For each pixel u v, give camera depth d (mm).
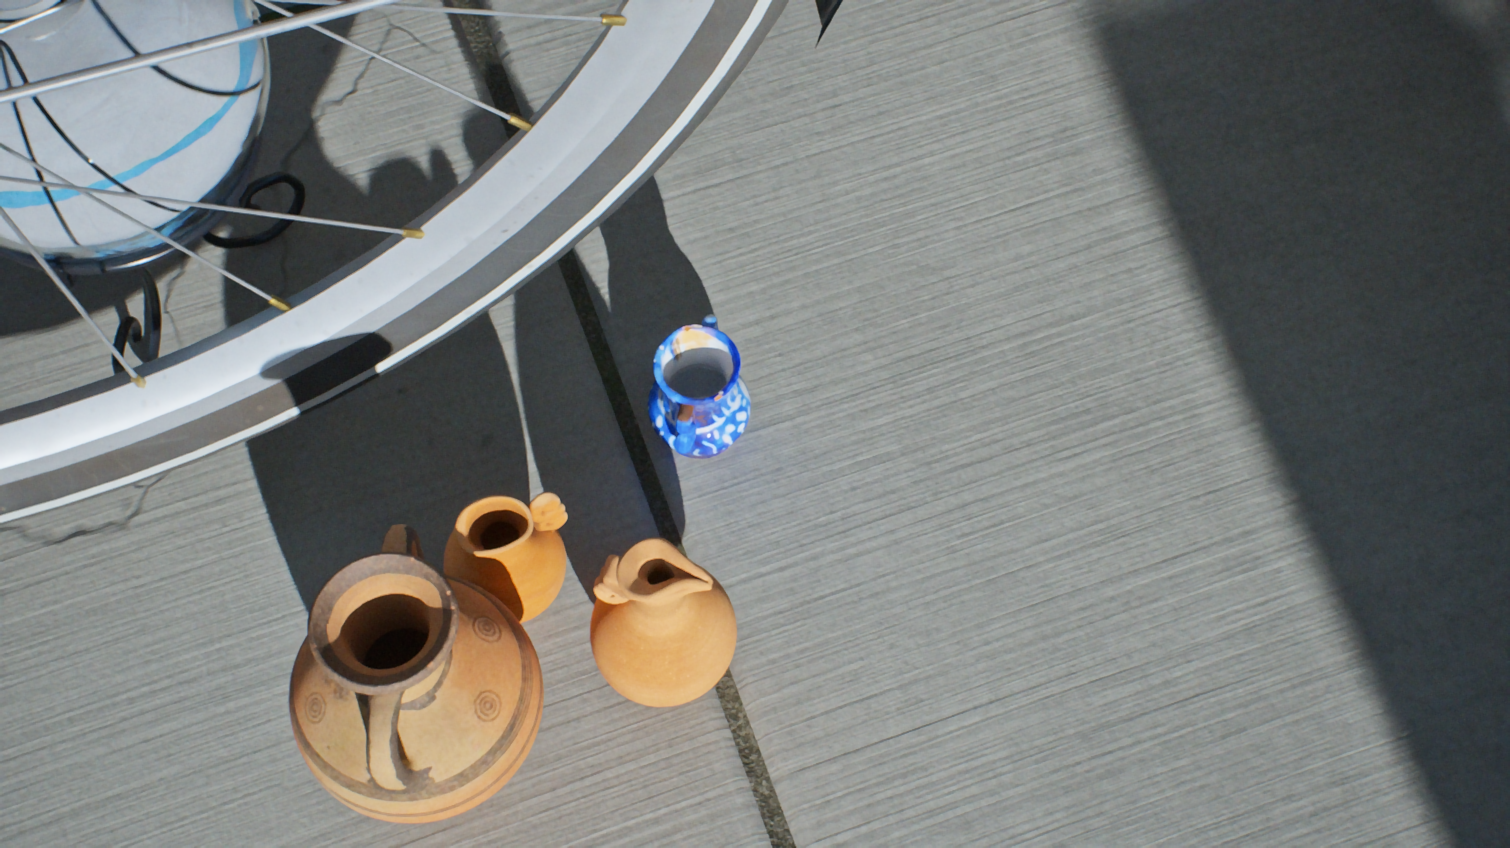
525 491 934
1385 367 961
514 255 834
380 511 930
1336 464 941
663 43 755
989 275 982
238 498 933
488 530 897
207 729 888
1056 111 1021
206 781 878
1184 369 961
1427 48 1035
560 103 784
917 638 906
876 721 890
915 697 894
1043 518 930
